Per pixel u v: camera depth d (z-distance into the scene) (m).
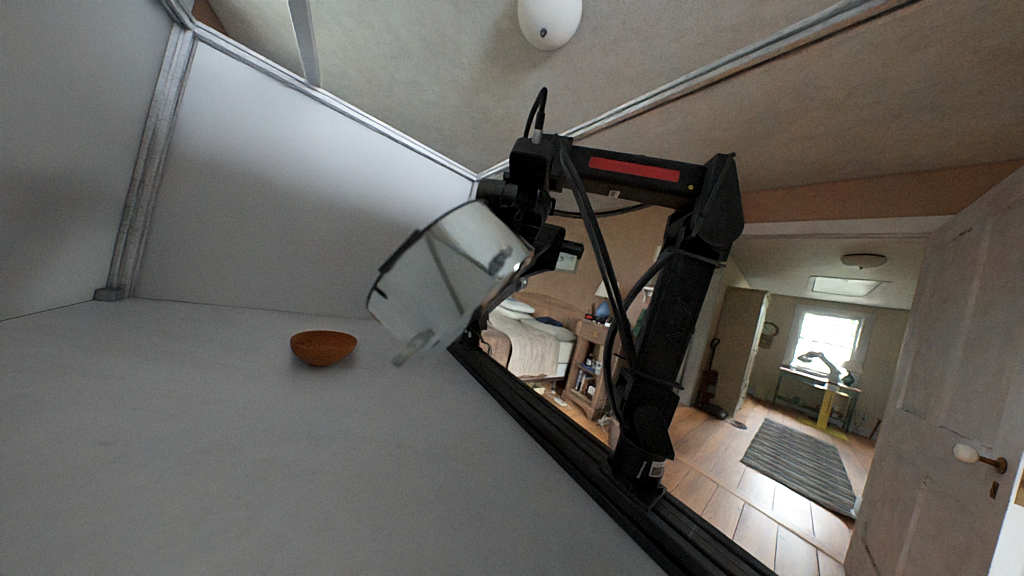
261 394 0.351
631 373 0.319
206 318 0.541
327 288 0.784
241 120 0.607
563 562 0.230
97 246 0.466
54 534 0.157
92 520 0.170
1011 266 0.706
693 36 0.961
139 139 0.499
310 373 0.440
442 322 0.112
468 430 0.399
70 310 0.423
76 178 0.401
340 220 0.777
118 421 0.249
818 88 1.018
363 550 0.200
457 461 0.326
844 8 0.257
